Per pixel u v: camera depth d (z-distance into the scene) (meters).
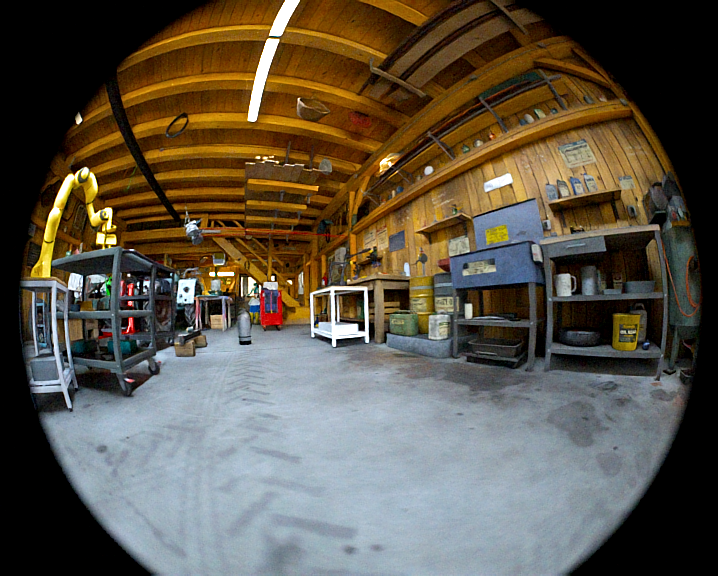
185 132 1.942
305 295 8.008
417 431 0.676
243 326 2.499
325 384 1.226
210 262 7.879
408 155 2.400
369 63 1.371
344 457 0.546
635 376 0.388
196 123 1.732
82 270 0.509
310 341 2.894
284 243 7.612
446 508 0.299
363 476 0.455
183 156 2.346
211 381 1.109
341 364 1.690
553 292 1.333
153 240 4.841
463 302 1.923
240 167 3.593
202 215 5.122
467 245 2.163
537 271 1.101
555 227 1.241
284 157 3.329
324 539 0.233
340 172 4.422
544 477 0.270
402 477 0.440
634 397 0.274
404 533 0.246
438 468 0.455
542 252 1.050
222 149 2.676
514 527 0.168
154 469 0.264
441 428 0.672
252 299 6.734
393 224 3.377
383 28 0.833
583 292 0.830
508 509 0.228
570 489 0.174
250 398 0.948
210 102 1.566
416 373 1.374
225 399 0.888
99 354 0.528
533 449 0.402
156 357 1.429
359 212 4.228
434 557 0.165
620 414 0.273
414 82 1.465
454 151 2.098
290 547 0.197
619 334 0.546
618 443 0.171
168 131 1.559
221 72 1.082
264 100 1.946
